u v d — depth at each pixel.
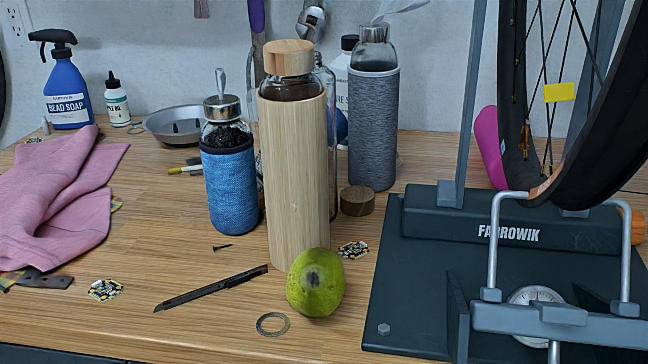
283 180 0.570
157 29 1.029
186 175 0.858
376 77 0.706
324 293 0.520
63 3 1.042
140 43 1.049
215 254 0.667
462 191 0.628
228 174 0.652
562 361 0.489
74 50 1.085
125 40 1.053
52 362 0.590
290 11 0.963
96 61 1.087
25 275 0.628
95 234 0.688
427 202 0.662
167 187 0.824
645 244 0.661
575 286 0.570
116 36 1.052
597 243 0.620
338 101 0.883
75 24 1.058
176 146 0.950
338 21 0.954
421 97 0.988
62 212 0.752
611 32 0.500
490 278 0.407
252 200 0.687
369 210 0.735
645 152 0.294
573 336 0.379
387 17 0.934
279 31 0.984
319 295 0.519
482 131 0.847
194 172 0.857
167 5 1.003
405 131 0.990
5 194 0.777
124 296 0.601
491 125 0.835
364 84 0.713
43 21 1.069
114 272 0.640
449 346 0.472
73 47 1.082
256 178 0.696
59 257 0.640
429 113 0.999
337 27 0.959
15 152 0.919
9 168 0.897
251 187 0.679
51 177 0.787
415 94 0.988
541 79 0.931
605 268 0.606
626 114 0.284
